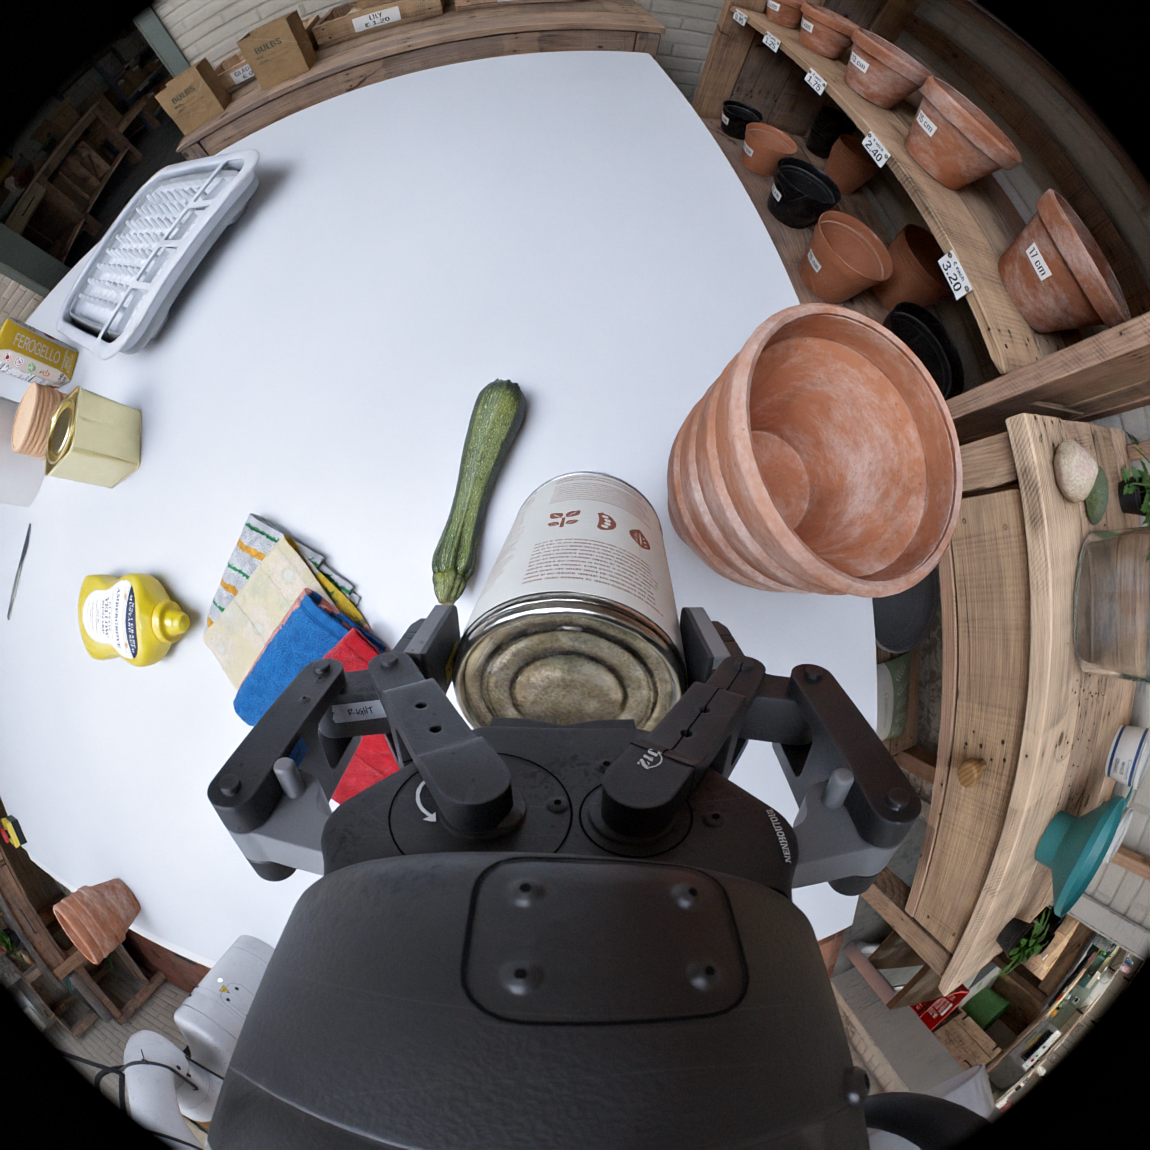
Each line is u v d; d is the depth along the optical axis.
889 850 0.059
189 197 0.308
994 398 0.296
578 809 0.072
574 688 0.141
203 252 0.319
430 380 0.361
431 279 0.362
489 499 0.362
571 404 0.364
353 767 0.333
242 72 0.327
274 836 0.064
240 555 0.333
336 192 0.360
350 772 0.333
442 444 0.361
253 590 0.327
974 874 0.294
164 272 0.278
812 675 0.105
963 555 0.371
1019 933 0.199
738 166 0.640
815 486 0.264
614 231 0.367
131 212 0.289
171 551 0.353
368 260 0.360
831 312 0.157
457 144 0.364
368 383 0.360
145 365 0.352
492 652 0.137
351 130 0.361
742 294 0.369
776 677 0.116
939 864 0.367
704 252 0.369
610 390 0.365
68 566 0.346
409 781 0.077
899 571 0.166
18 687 0.337
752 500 0.158
